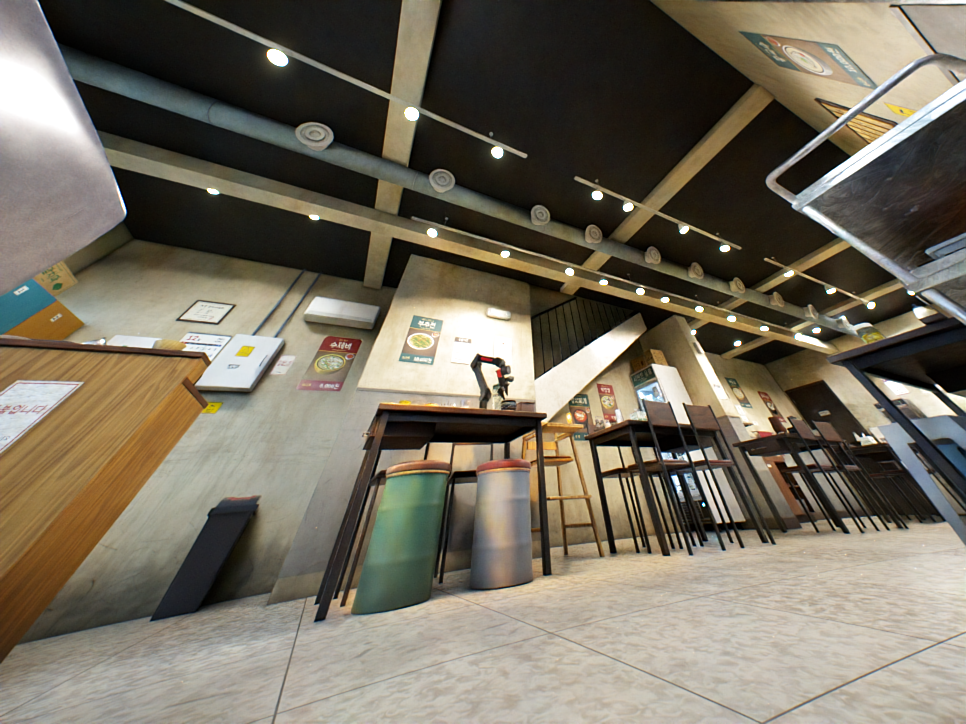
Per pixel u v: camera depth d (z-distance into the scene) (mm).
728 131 2687
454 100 2406
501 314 3610
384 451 2251
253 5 1926
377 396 2474
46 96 426
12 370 1421
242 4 1920
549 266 3763
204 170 2505
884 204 883
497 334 3451
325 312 3393
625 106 2533
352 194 3011
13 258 474
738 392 6248
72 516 1292
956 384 1609
